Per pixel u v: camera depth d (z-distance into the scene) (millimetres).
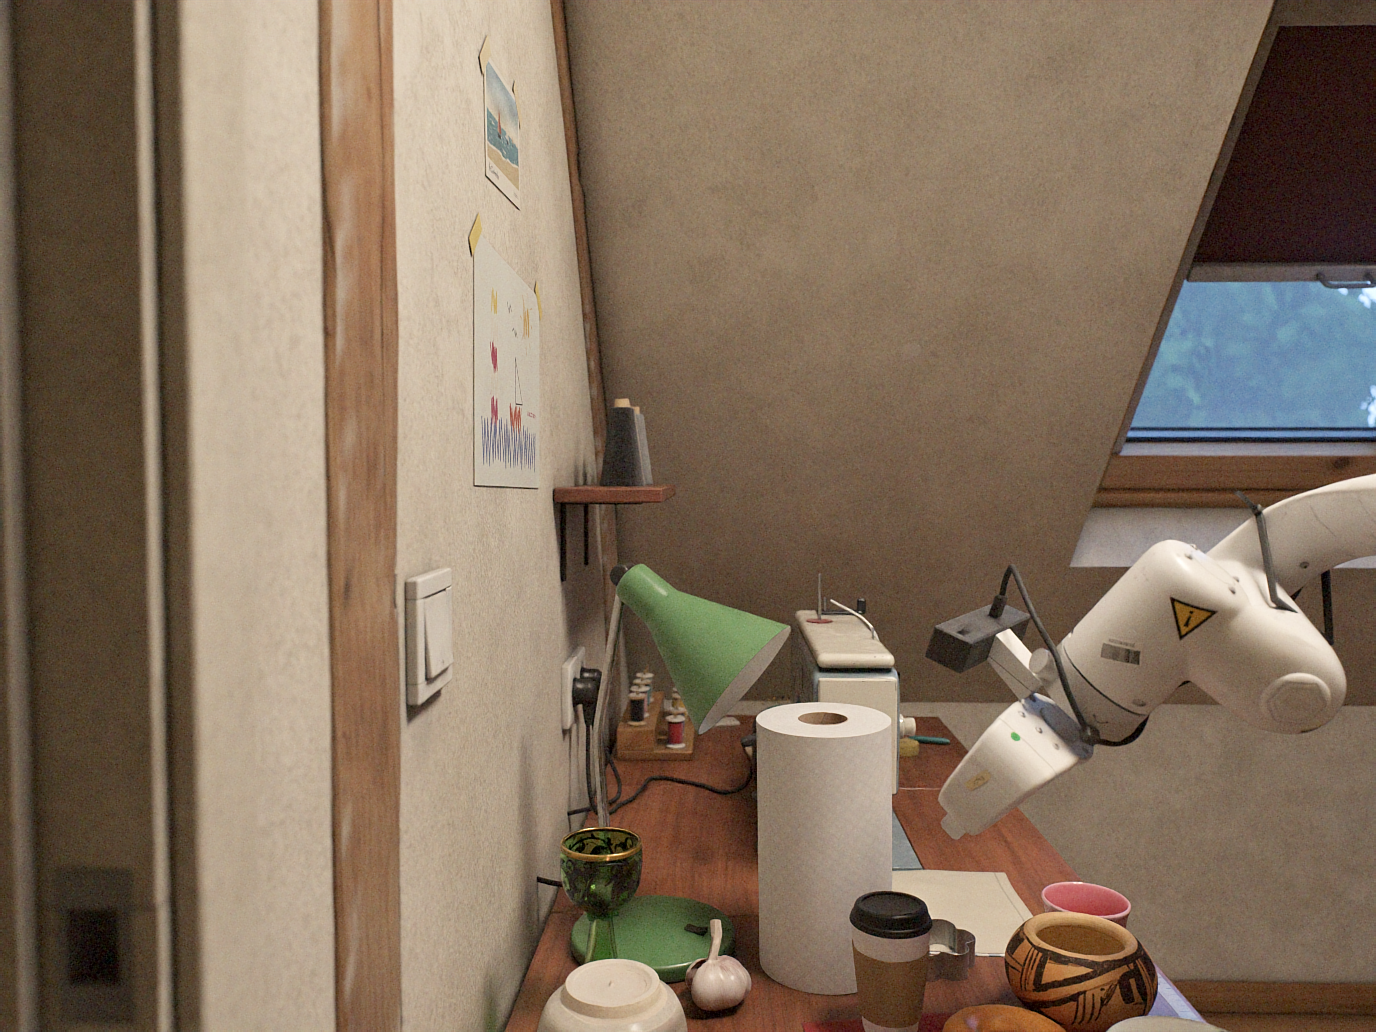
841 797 887
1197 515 2045
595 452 1636
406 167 657
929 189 1417
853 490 1826
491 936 907
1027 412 1692
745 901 1093
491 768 906
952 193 1421
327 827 528
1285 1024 2236
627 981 770
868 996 819
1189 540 1997
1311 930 2279
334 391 526
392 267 613
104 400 358
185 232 363
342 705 538
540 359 1145
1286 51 1460
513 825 1002
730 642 905
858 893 896
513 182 988
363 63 564
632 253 1498
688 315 1572
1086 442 1735
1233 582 677
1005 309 1552
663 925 981
